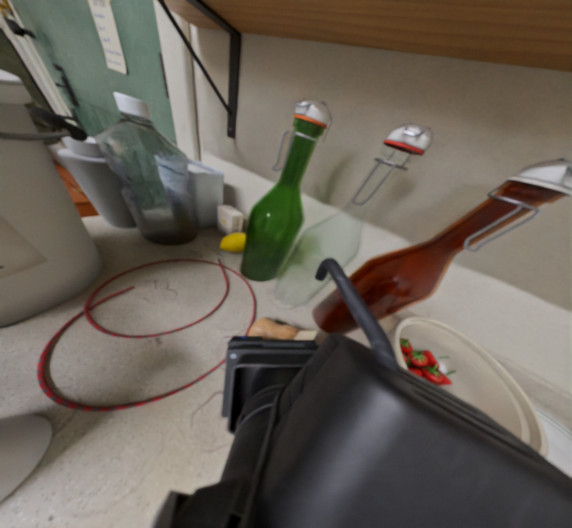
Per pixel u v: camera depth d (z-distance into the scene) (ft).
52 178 0.515
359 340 0.925
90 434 0.454
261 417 0.281
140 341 0.652
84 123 2.271
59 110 2.341
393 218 0.856
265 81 0.840
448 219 0.741
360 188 0.476
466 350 0.793
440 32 0.448
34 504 0.364
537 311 0.746
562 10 0.321
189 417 0.527
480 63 0.505
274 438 0.181
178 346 0.673
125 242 1.043
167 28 0.902
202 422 0.526
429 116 0.613
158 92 1.261
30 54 1.947
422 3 0.391
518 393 0.637
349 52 0.635
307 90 0.767
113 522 0.371
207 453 0.480
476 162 0.611
